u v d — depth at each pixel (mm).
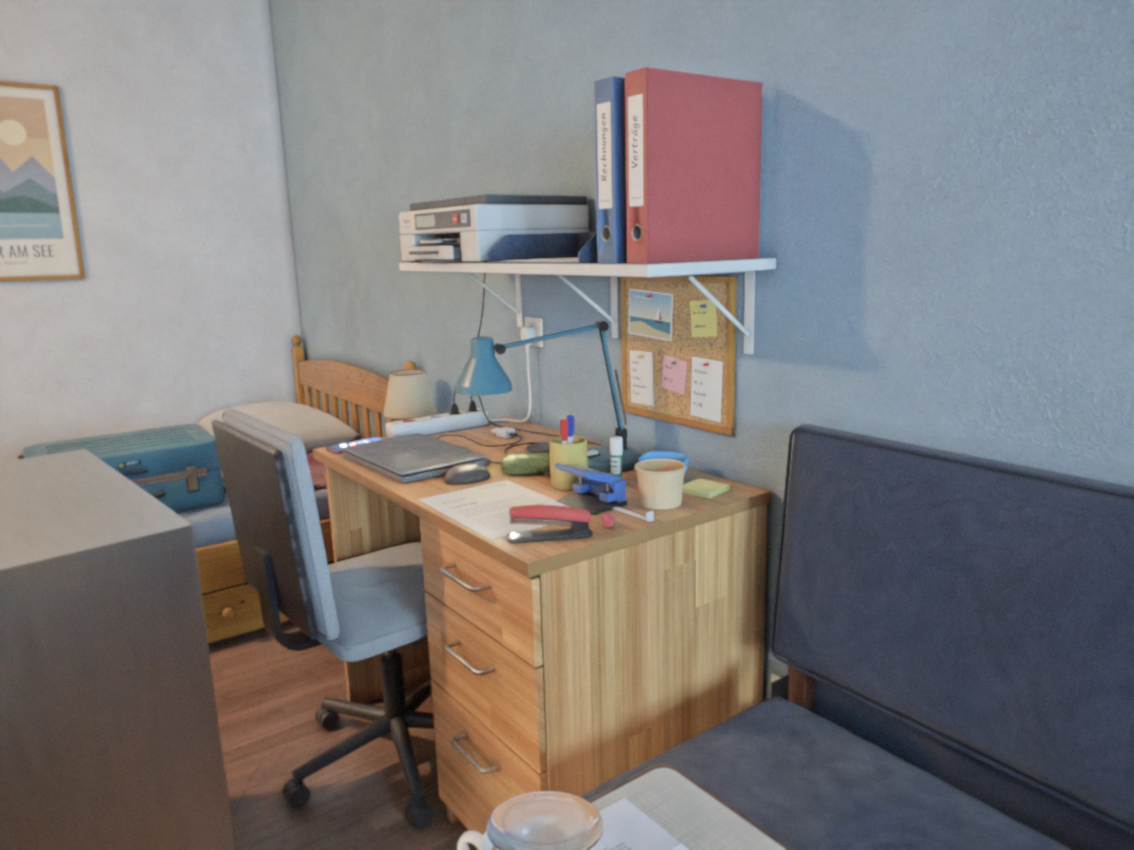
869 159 1376
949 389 1324
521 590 1355
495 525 1486
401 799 1878
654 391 1892
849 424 1487
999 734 1189
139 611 1170
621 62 1828
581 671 1417
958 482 1217
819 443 1421
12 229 3146
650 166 1376
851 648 1382
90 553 1116
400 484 1764
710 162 1456
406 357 2971
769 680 1746
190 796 1259
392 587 1921
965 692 1226
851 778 1238
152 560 1172
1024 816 1286
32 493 1383
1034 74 1153
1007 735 1179
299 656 2552
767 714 1419
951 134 1259
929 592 1262
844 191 1424
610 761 1495
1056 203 1155
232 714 2242
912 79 1296
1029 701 1148
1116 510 1052
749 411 1677
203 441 2589
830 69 1410
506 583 1392
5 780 1087
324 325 3607
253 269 3702
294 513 1566
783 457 1623
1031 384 1219
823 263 1480
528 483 1745
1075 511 1088
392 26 2676
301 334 3876
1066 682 1105
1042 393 1208
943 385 1331
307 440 3142
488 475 1782
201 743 1258
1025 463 1244
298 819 1822
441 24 2426
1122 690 1050
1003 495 1164
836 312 1474
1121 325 1112
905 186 1332
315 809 1853
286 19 3425
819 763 1277
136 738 1192
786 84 1487
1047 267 1177
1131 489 1075
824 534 1409
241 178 3611
